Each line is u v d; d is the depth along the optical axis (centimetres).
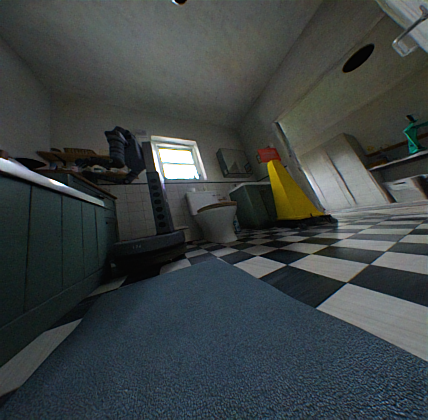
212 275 41.2
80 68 125.2
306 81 129.6
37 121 115.7
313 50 120.1
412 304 19.5
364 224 80.8
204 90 165.5
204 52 128.7
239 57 137.4
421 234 47.7
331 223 104.6
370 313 19.2
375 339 15.0
